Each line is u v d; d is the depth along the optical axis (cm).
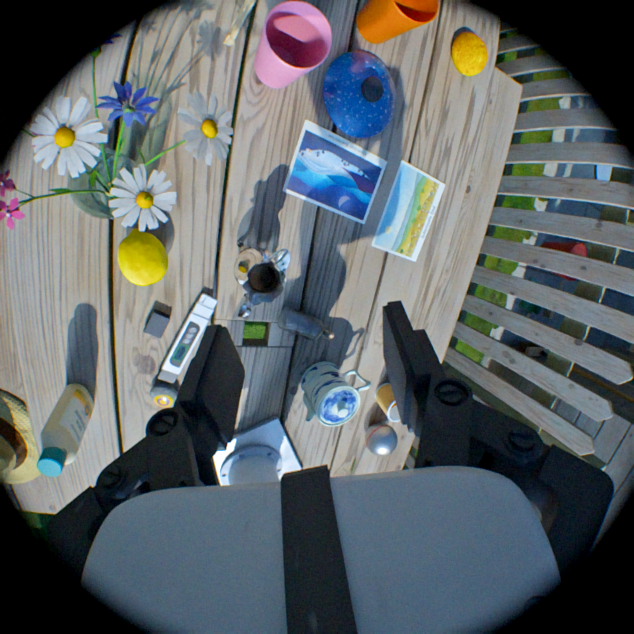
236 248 45.2
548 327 95.4
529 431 7.6
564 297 90.8
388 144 47.5
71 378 42.9
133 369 46.1
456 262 98.1
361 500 6.0
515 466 7.5
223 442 11.2
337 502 6.1
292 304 51.9
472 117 50.8
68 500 49.7
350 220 50.0
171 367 46.8
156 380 48.1
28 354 39.3
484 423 8.2
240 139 39.9
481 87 49.2
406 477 6.3
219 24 33.4
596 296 83.3
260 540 5.6
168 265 42.6
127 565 5.3
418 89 45.6
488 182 91.2
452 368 139.3
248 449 57.2
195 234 42.4
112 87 32.1
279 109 40.1
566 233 90.2
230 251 45.0
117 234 38.7
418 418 9.3
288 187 44.5
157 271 37.5
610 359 77.5
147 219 21.4
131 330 43.9
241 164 41.2
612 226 77.1
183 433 8.7
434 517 5.5
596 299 83.3
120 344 44.0
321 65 39.6
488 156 87.7
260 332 130.0
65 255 37.1
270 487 6.6
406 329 10.5
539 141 146.7
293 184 44.6
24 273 35.8
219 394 10.9
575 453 88.3
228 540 5.6
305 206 46.6
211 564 5.3
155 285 42.9
